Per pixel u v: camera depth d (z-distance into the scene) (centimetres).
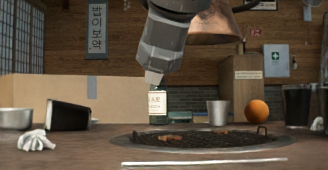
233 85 427.9
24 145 57.3
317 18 558.0
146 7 80.5
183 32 41.6
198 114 376.2
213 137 78.4
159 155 55.4
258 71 427.7
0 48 404.6
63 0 565.8
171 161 47.1
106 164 48.2
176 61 43.2
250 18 559.7
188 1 39.0
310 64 555.0
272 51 541.8
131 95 217.0
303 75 554.4
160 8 41.5
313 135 75.6
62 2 565.8
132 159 52.0
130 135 80.7
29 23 496.6
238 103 426.8
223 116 104.7
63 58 561.6
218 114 104.5
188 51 559.1
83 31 563.1
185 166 46.7
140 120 220.3
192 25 69.5
